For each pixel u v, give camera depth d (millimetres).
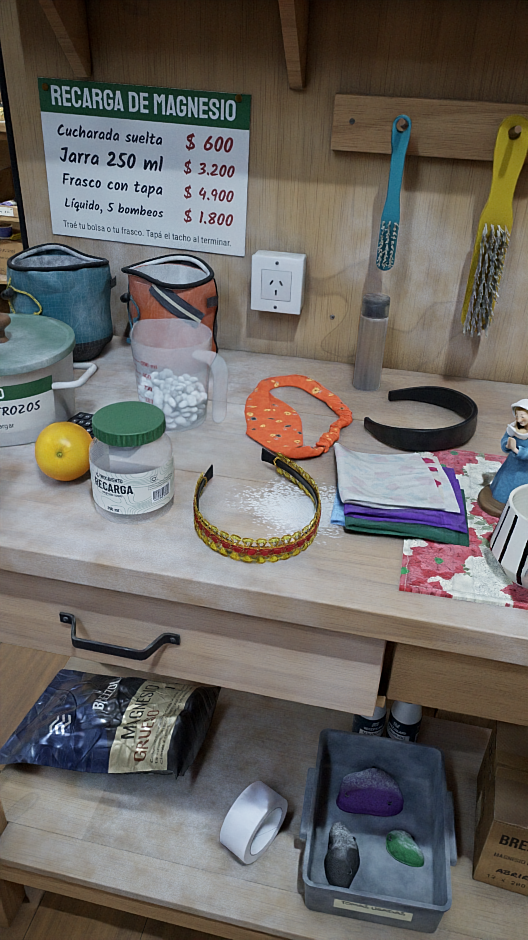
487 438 917
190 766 1257
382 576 684
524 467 750
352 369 1083
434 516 736
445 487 786
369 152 944
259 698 1387
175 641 742
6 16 956
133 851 1128
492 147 894
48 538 716
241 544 683
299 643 710
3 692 1646
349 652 701
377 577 683
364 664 705
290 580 675
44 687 1662
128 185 1034
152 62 946
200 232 1046
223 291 1088
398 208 904
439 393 979
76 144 1020
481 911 1069
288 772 1254
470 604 655
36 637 793
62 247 1057
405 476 799
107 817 1173
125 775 1239
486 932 1044
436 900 1062
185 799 1205
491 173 926
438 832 1120
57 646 794
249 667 743
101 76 969
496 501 774
